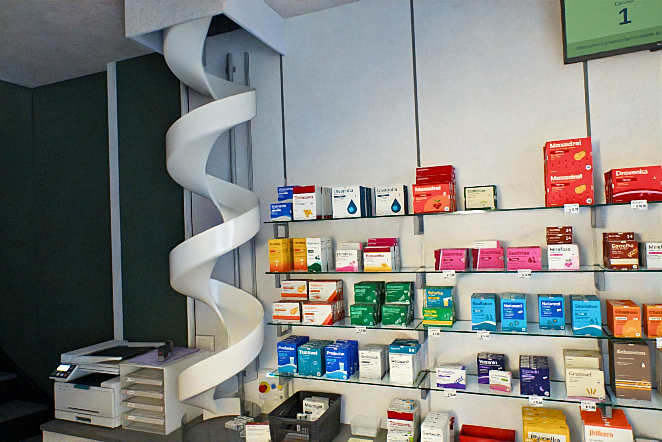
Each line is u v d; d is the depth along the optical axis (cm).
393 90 217.5
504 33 199.0
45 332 322.6
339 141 227.7
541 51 193.4
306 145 234.6
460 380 183.9
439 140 209.2
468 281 203.8
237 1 199.5
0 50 265.1
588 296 175.7
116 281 286.2
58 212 318.7
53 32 245.5
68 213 314.9
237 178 250.1
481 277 201.7
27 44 258.8
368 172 221.9
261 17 218.1
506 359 197.5
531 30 194.9
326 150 230.3
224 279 252.8
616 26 174.6
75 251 312.0
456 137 206.3
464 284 204.4
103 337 301.5
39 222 325.9
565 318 189.1
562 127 190.1
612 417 174.2
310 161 233.6
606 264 172.2
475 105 203.3
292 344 215.2
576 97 188.2
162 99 274.3
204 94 237.4
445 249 194.7
